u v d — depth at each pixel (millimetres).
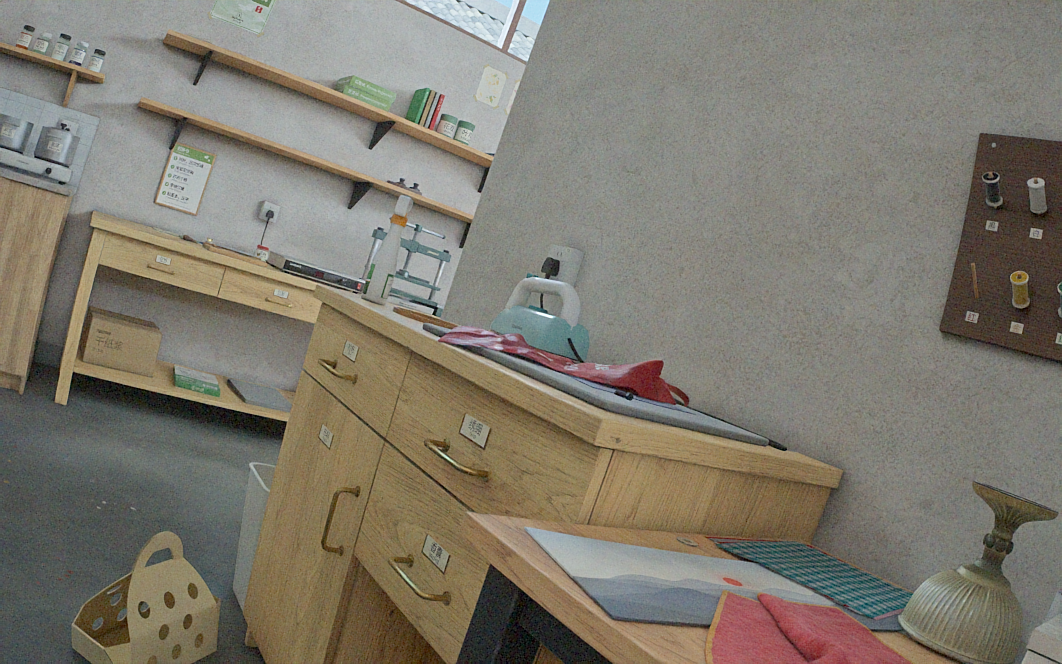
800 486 994
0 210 2276
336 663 1157
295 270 3070
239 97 3277
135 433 2657
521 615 621
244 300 2969
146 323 3029
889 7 1123
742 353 1257
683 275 1413
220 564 1897
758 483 931
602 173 1687
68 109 2805
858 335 1077
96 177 2970
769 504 958
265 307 3028
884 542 956
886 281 1054
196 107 3170
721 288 1329
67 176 2544
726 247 1340
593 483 763
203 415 3296
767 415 1185
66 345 2563
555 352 1414
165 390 2844
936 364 956
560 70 1937
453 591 902
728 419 1248
